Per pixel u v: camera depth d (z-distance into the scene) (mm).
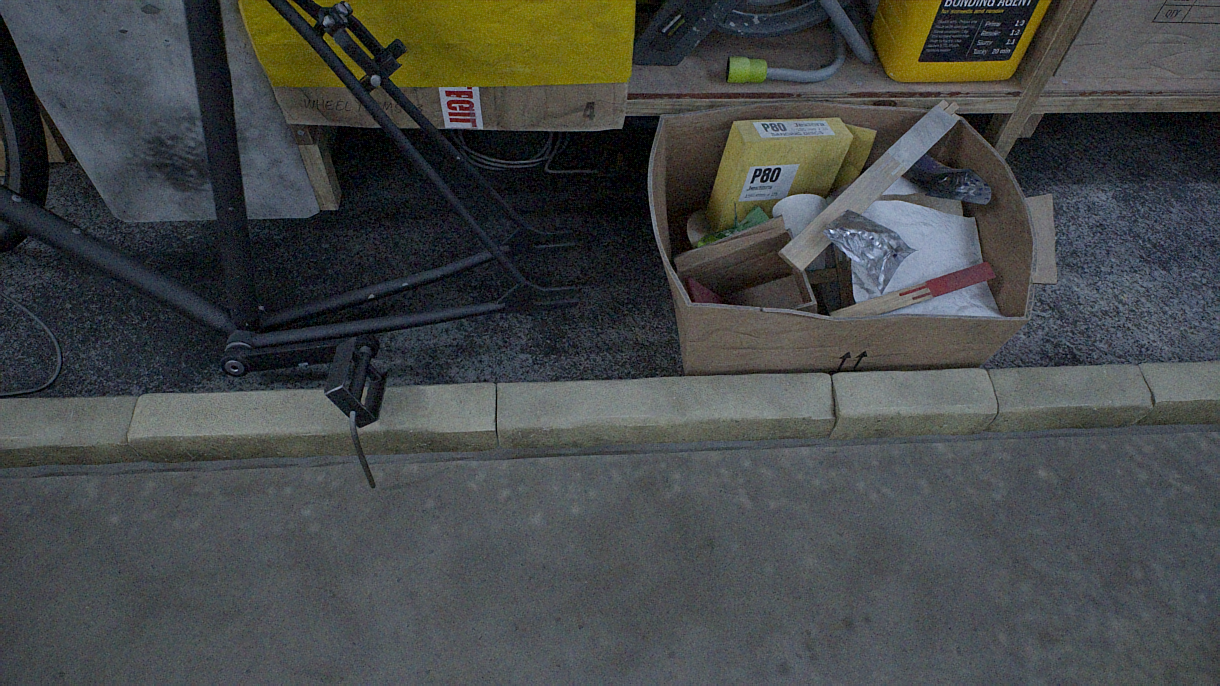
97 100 1017
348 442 962
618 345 1088
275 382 1030
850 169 1164
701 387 998
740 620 899
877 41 1138
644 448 1016
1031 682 872
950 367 1060
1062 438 1060
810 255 971
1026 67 1115
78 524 932
